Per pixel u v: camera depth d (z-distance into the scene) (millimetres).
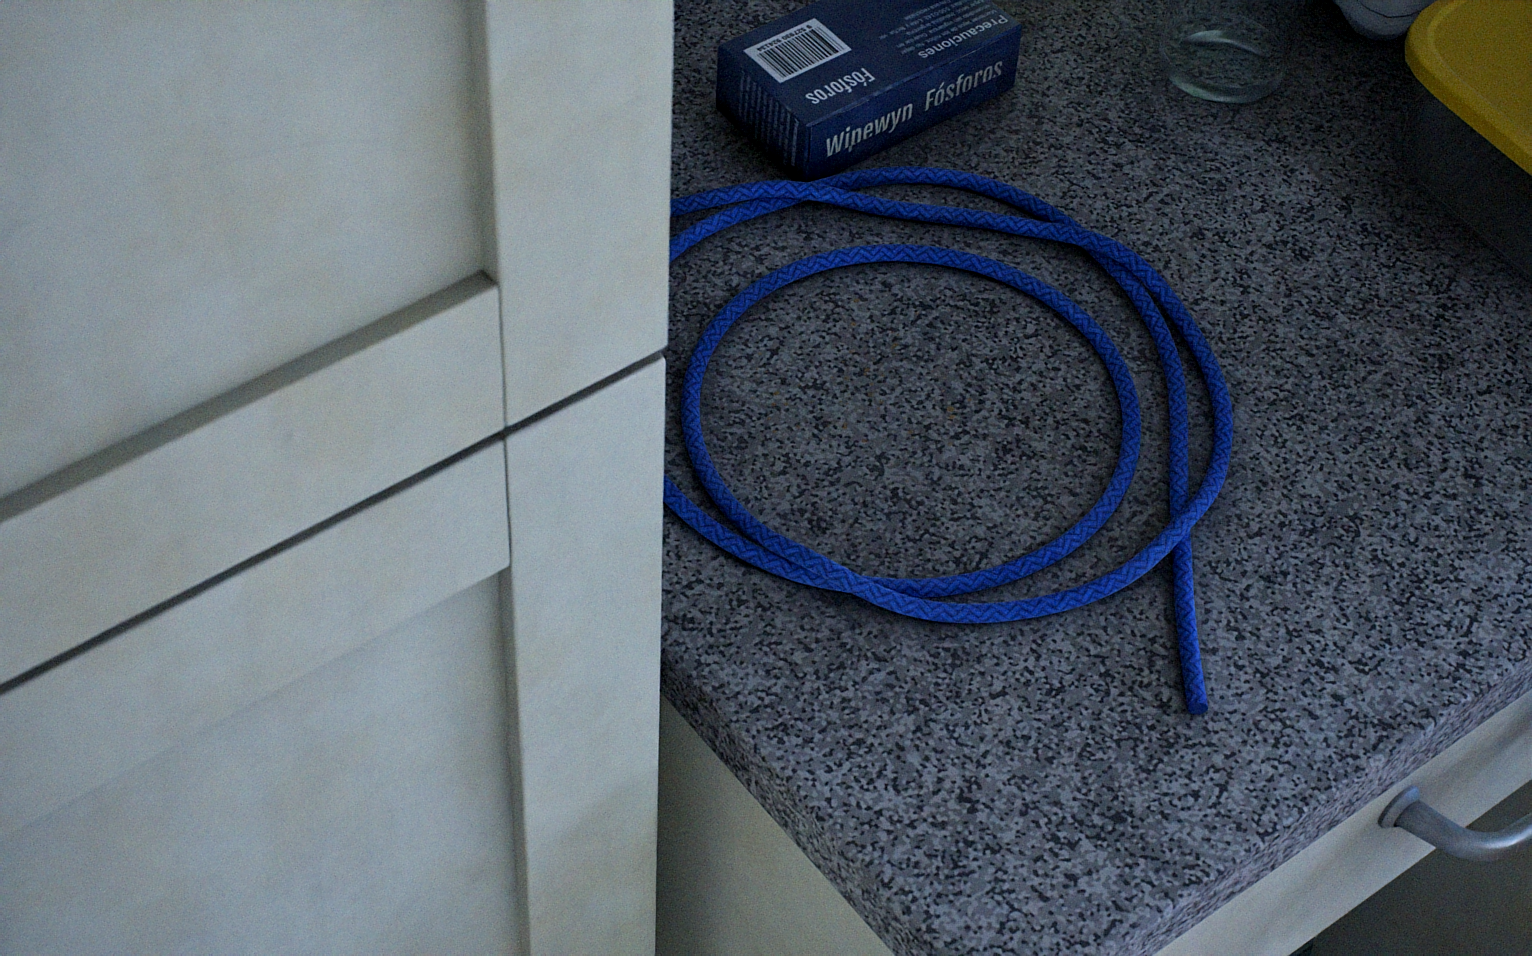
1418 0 1107
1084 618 922
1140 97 1115
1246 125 1106
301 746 760
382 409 673
